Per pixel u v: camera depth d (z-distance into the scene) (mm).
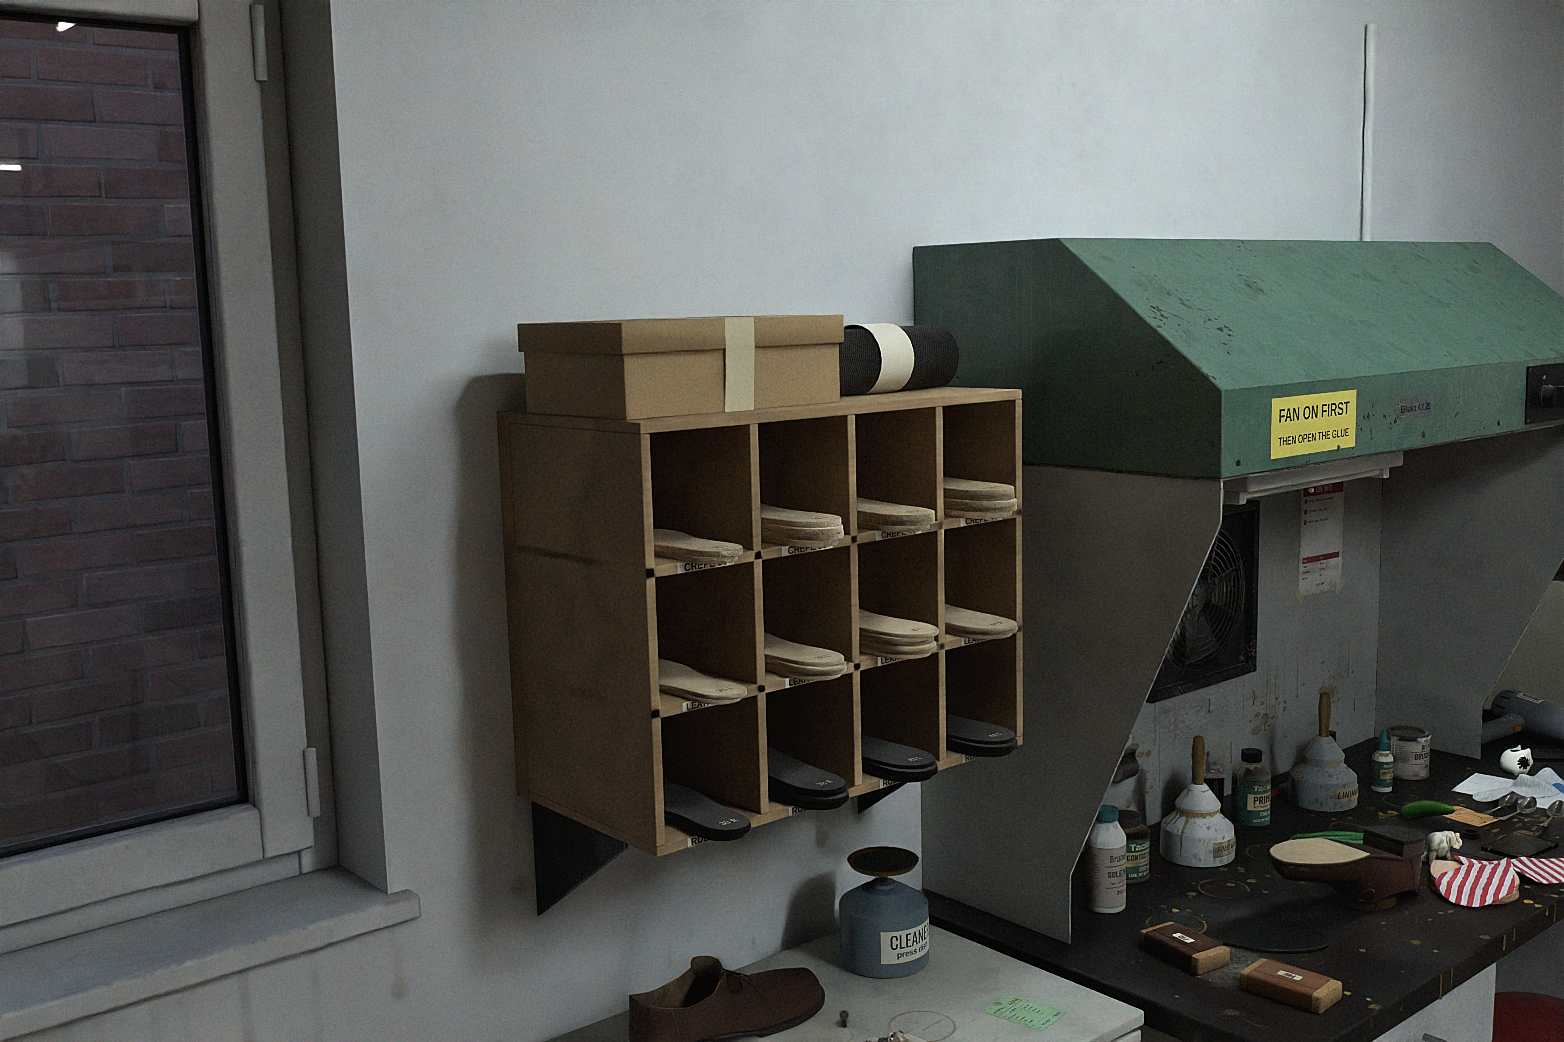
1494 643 2819
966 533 2011
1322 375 1968
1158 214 2541
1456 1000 2113
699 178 1932
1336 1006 1901
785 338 1708
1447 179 3156
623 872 1957
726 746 1746
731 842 2069
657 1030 1762
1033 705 2106
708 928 2057
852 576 1767
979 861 2220
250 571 1711
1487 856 2382
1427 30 3050
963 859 2245
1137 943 2103
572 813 1747
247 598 1712
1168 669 2555
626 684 1629
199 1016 1614
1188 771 2622
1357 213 2942
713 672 1749
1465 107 3178
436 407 1727
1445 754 2904
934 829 2285
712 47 1925
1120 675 1984
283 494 1727
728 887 2073
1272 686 2768
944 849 2273
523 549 1764
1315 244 2357
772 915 2130
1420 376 2119
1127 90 2460
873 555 1943
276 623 1736
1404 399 2095
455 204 1718
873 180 2123
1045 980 1998
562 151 1800
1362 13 2889
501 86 1741
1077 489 2004
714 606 1734
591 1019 1946
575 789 1735
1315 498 2799
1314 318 2113
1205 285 2051
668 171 1900
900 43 2131
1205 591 2635
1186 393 1856
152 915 1697
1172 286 2003
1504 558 2787
